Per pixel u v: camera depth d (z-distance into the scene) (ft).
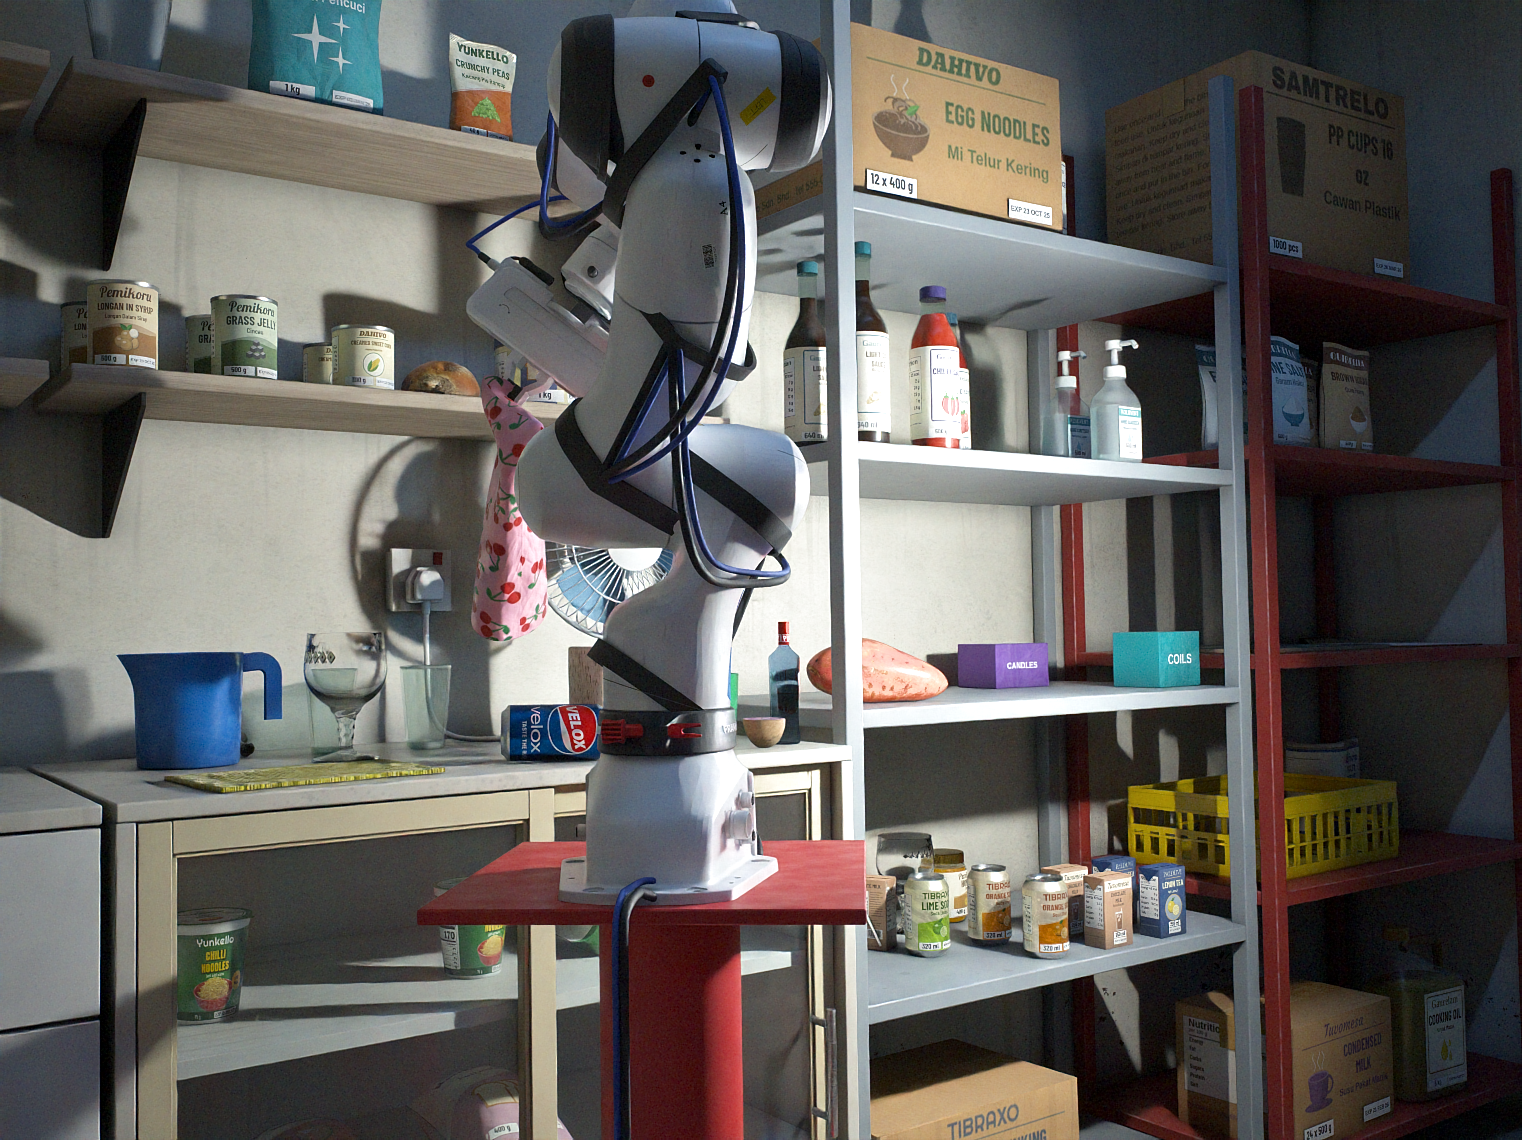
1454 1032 8.729
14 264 5.611
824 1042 5.763
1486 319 9.327
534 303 5.128
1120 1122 8.519
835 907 3.492
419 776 4.871
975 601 8.505
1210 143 7.733
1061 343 8.950
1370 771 10.263
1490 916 9.548
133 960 4.231
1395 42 10.158
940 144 6.563
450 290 6.661
